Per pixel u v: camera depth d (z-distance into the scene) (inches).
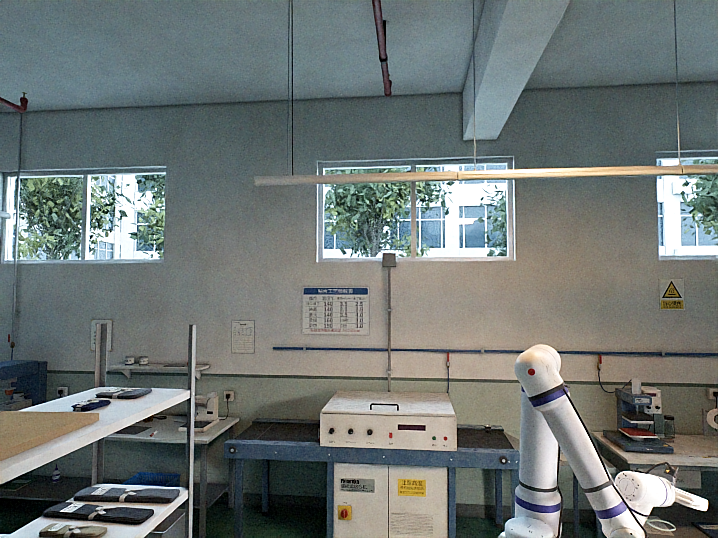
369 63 150.09
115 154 185.04
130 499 80.09
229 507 170.15
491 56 110.42
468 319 167.32
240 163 179.30
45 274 185.79
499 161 171.54
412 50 142.09
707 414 143.37
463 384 166.42
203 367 171.34
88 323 182.83
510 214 170.20
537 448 66.96
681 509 152.37
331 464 137.19
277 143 178.10
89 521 73.31
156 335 179.60
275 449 138.38
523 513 67.29
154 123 183.89
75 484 171.67
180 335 178.57
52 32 132.69
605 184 164.49
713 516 147.56
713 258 162.10
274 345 174.46
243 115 180.10
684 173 101.18
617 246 163.06
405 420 134.73
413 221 174.07
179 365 173.19
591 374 161.95
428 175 107.06
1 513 165.91
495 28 102.59
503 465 131.24
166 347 178.94
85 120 187.14
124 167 184.86
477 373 166.08
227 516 163.94
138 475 171.01
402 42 137.61
